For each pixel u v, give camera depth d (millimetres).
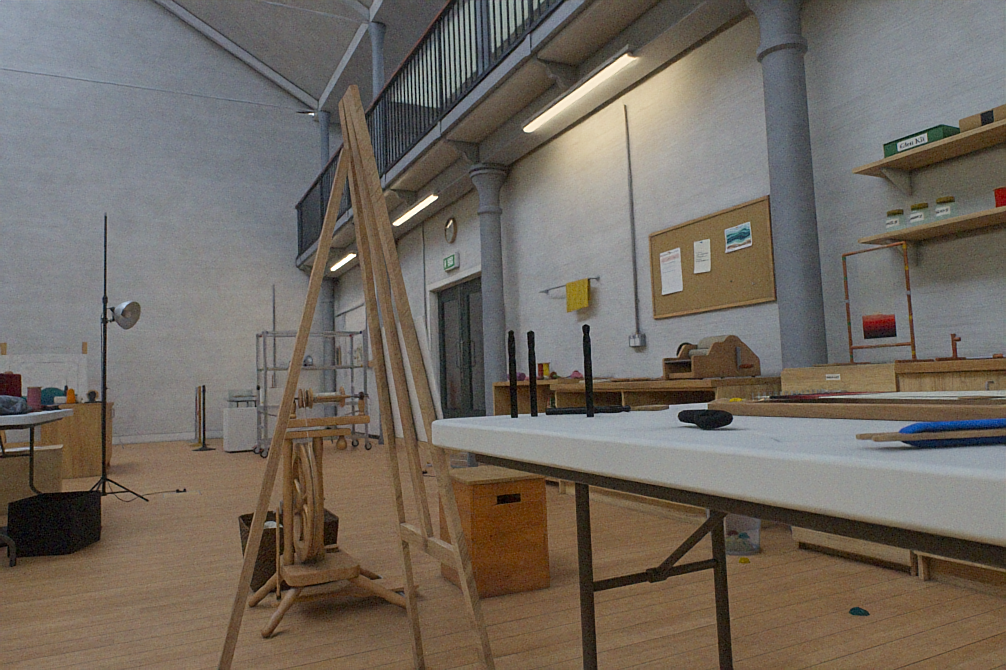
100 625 2469
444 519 2912
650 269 5021
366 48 11186
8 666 2119
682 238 4726
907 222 3326
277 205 13615
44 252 11823
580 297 5718
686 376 3886
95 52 12439
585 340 1161
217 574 3106
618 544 3376
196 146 13051
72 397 7754
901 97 3353
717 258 4432
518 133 6180
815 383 3057
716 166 4457
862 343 3537
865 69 3523
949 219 2916
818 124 3772
